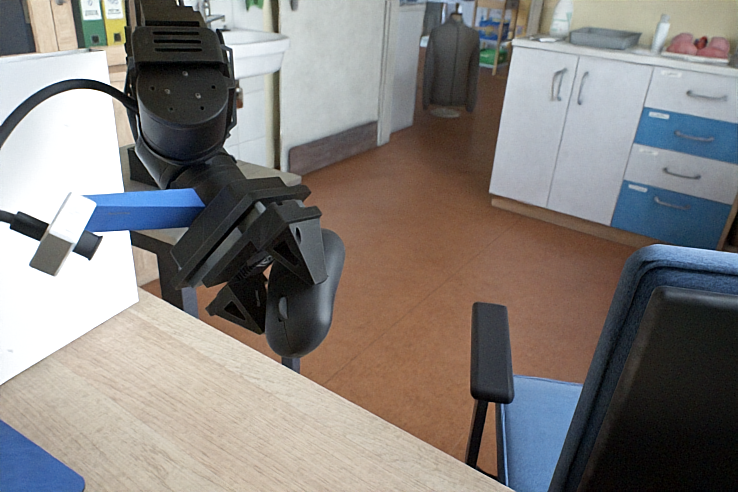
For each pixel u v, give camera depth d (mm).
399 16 3836
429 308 2155
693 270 475
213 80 380
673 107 2388
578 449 604
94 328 704
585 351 1976
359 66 3453
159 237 974
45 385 611
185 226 414
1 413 572
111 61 1846
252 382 635
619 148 2564
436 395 1733
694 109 2348
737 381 488
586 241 2761
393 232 2719
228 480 518
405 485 526
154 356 664
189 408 594
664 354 486
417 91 5527
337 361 1846
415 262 2469
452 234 2739
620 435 542
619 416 530
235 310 441
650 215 2589
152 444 549
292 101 3051
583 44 2591
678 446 537
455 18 4428
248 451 549
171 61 368
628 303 500
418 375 1810
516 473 910
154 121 364
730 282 472
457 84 4616
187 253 415
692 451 537
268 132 3143
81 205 331
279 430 575
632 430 536
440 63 4551
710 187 2414
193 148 387
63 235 312
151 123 368
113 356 660
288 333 400
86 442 547
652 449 544
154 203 375
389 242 2623
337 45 3220
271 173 1249
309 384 638
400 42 3943
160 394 610
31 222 324
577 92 2582
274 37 2596
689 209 2489
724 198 2398
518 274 2430
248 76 2407
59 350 664
